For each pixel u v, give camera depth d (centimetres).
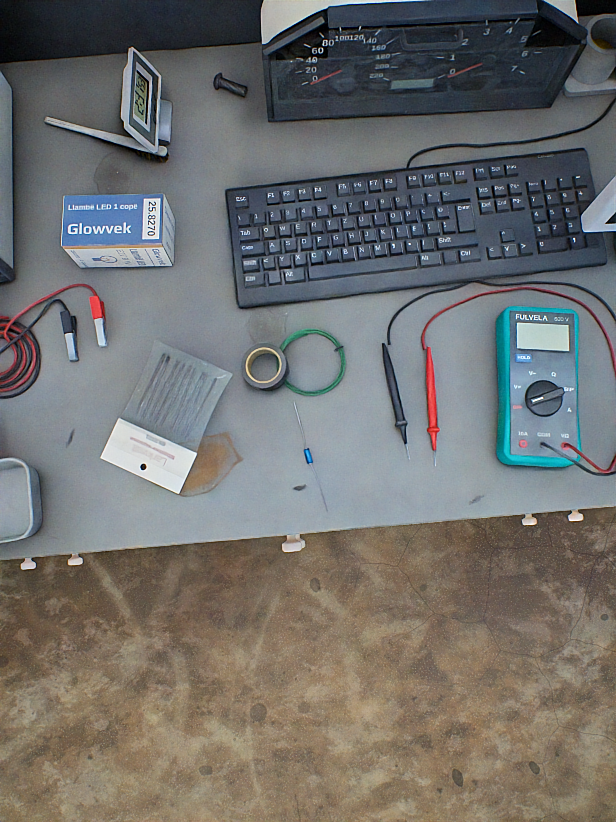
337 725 154.9
